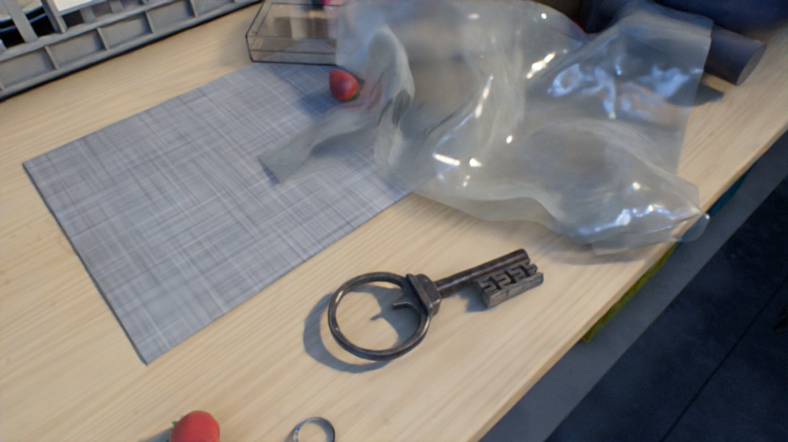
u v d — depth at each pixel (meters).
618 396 1.177
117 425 0.265
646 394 1.179
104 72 0.475
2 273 0.328
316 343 0.294
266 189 0.373
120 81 0.466
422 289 0.299
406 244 0.341
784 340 1.266
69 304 0.312
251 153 0.398
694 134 0.413
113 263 0.330
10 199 0.370
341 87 0.421
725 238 1.271
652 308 1.142
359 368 0.284
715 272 1.400
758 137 0.410
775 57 0.485
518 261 0.320
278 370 0.284
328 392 0.276
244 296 0.313
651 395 1.178
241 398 0.274
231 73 0.470
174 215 0.357
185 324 0.301
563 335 0.297
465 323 0.302
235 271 0.325
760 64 0.478
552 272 0.326
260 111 0.433
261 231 0.347
